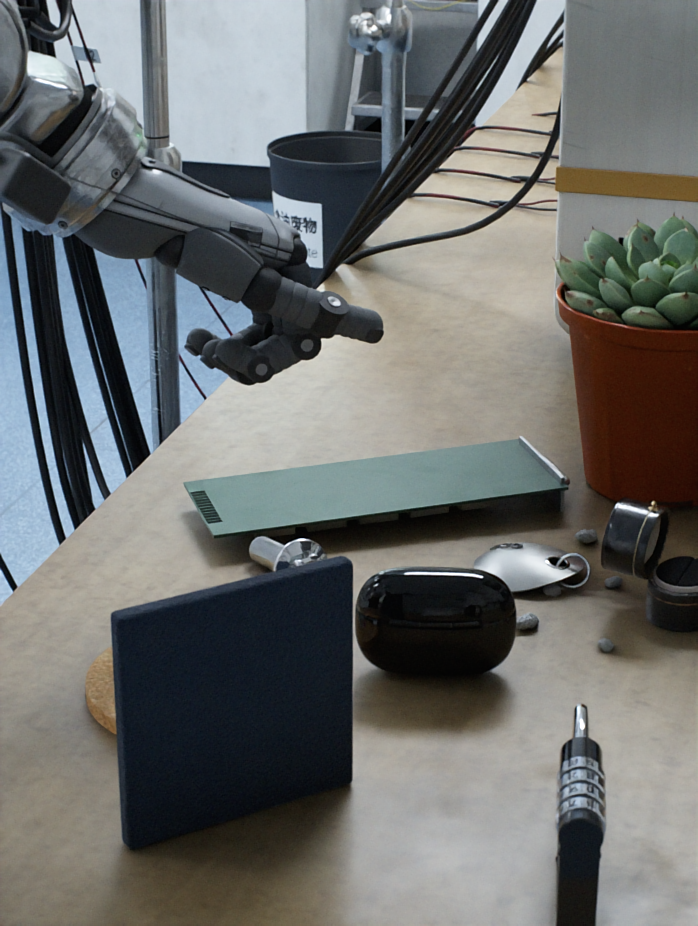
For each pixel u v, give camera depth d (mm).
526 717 764
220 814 693
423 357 1143
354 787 718
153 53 1597
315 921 642
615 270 924
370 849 681
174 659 661
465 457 969
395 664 786
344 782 716
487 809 704
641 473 936
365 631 784
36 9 1362
